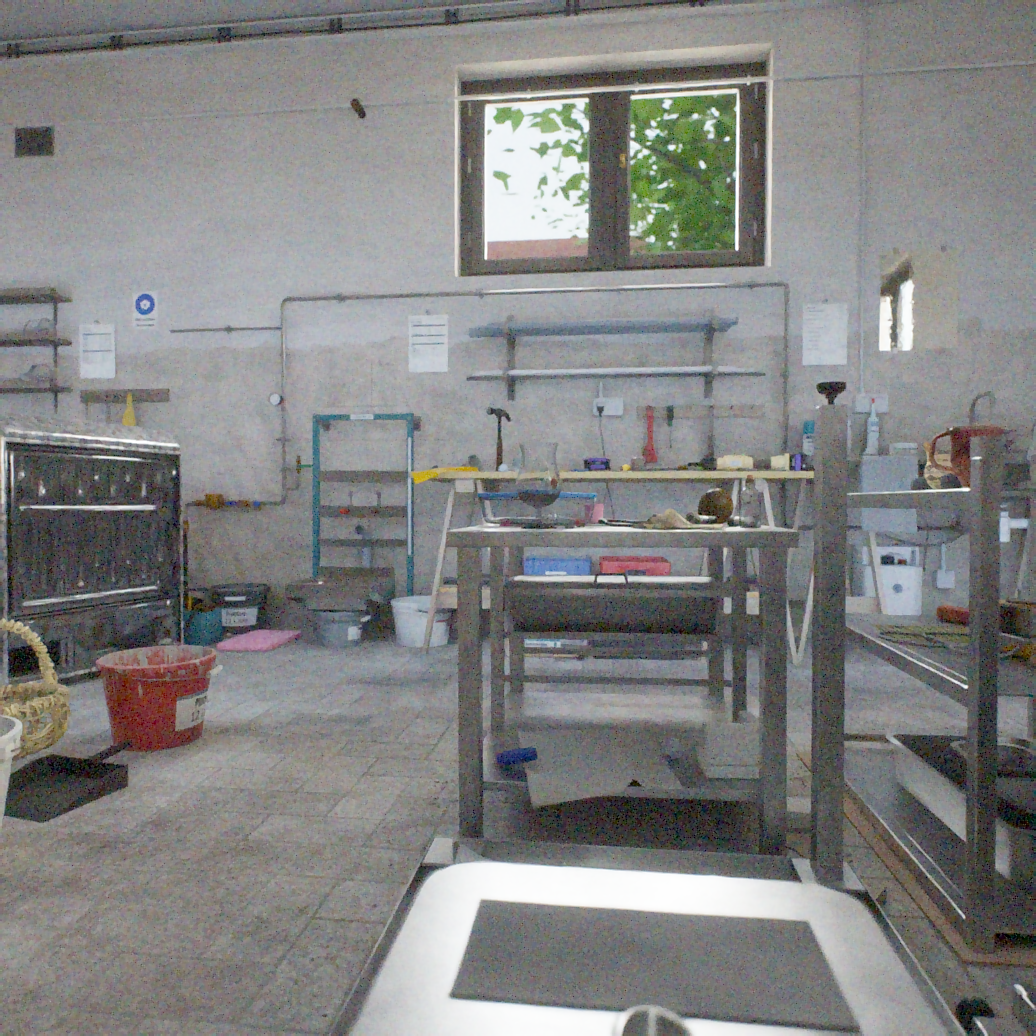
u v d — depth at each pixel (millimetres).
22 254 4162
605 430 3788
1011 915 1125
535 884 631
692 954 530
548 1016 469
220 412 4035
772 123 3666
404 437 3915
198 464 4055
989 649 1077
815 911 591
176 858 1380
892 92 3596
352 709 2377
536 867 661
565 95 3915
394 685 2691
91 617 2731
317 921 1174
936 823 1449
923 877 1263
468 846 1260
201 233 4032
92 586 2738
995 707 1077
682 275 3730
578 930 559
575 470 3117
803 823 1513
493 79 3979
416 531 3916
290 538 4000
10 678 2469
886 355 3619
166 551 3074
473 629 1341
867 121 3612
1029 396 3544
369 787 1727
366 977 933
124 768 1722
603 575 1840
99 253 4106
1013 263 3544
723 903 602
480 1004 480
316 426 3807
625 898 610
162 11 3875
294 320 3978
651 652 1996
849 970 516
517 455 3844
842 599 1143
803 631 3126
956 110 3563
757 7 3628
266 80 3973
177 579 3123
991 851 1081
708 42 3696
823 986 495
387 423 3924
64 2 3807
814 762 1170
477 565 1338
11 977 1033
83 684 2692
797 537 1270
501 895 614
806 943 544
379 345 3922
